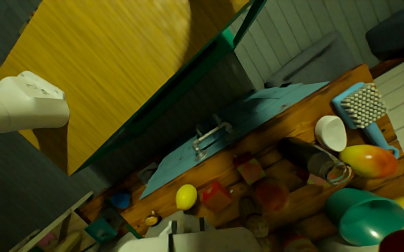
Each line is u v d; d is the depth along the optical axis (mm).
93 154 512
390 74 815
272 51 985
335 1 892
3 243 1682
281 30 950
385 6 882
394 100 649
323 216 380
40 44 417
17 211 1534
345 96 284
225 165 360
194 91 1089
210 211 400
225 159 356
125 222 1122
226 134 484
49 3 388
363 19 906
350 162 291
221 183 375
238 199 383
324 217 380
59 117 443
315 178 313
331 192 360
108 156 1285
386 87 748
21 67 439
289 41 963
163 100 969
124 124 478
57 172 1367
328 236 395
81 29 400
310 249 320
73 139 491
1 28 1063
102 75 429
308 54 892
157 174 602
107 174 1336
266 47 981
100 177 1350
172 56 402
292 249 338
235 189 376
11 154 1348
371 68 967
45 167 1361
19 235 1629
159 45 397
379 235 330
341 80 294
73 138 490
